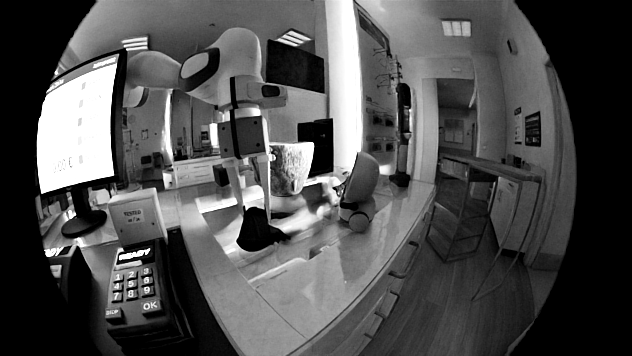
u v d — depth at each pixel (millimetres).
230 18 2027
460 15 1125
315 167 787
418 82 3365
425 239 1644
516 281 513
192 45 2582
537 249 465
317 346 117
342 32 1122
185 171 1627
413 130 3471
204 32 2245
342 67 1178
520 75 773
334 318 132
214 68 248
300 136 742
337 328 136
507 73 1223
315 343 112
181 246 234
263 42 3138
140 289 92
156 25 1424
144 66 255
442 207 1392
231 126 271
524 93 813
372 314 317
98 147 201
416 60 3216
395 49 3110
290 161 417
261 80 287
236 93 255
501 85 1638
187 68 244
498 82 1676
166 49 2330
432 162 3572
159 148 4499
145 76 272
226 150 278
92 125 177
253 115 283
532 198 658
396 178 549
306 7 1966
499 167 674
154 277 115
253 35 262
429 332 601
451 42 2008
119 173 254
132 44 1499
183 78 247
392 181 601
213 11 1701
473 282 834
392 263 223
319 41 1077
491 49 1425
